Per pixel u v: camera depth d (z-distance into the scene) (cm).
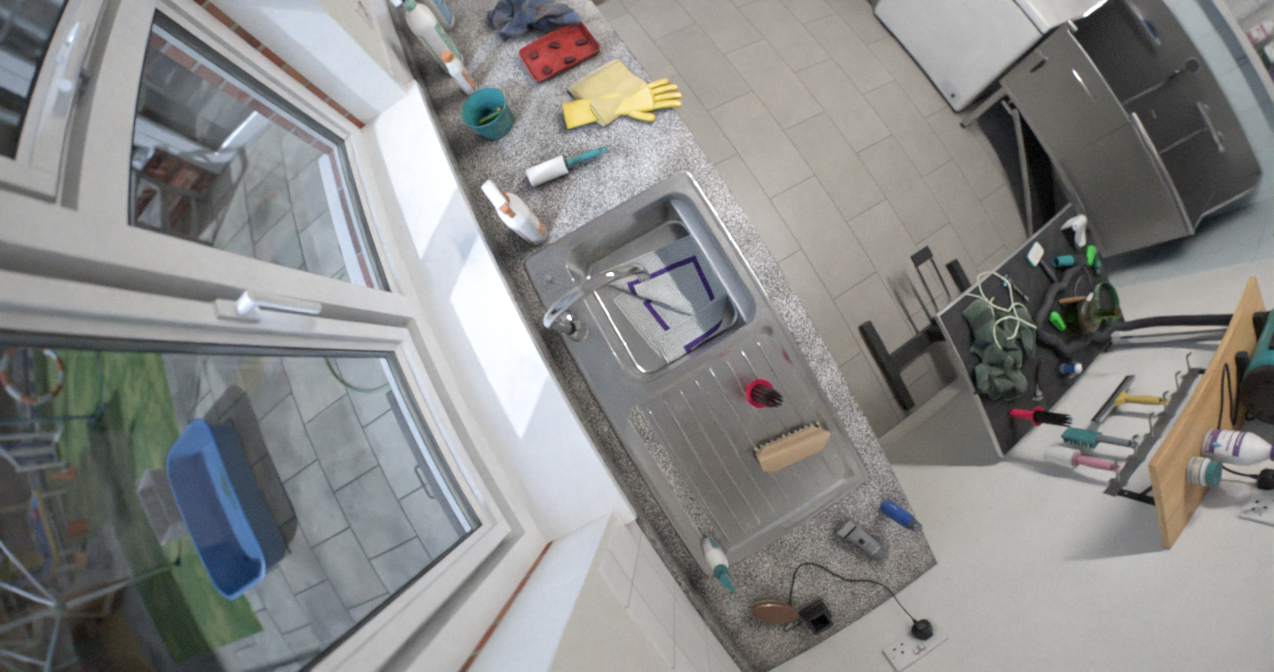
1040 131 147.0
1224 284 76.5
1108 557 52.8
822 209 192.7
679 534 90.7
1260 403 37.4
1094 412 92.3
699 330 112.5
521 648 37.7
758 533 91.1
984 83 165.9
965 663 56.8
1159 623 33.3
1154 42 92.6
